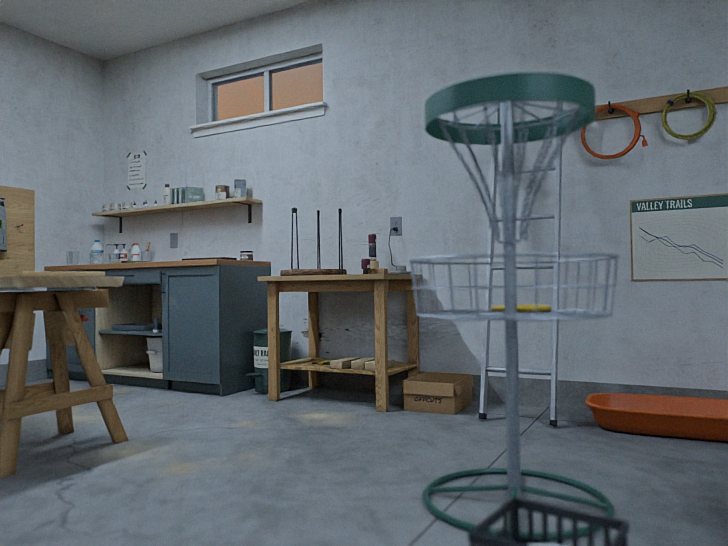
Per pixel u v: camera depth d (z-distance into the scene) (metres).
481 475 2.211
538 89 1.697
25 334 2.481
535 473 2.180
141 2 4.186
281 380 3.959
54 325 2.709
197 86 4.740
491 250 3.277
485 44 3.594
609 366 3.236
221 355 3.852
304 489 2.087
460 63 3.668
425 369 3.751
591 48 3.303
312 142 4.184
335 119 4.095
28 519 1.852
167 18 4.442
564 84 1.717
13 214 4.478
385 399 3.307
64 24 4.518
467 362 3.620
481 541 1.388
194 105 4.727
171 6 4.252
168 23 4.527
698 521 1.764
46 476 2.271
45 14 4.348
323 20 4.154
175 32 4.689
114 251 5.017
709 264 3.012
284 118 4.288
